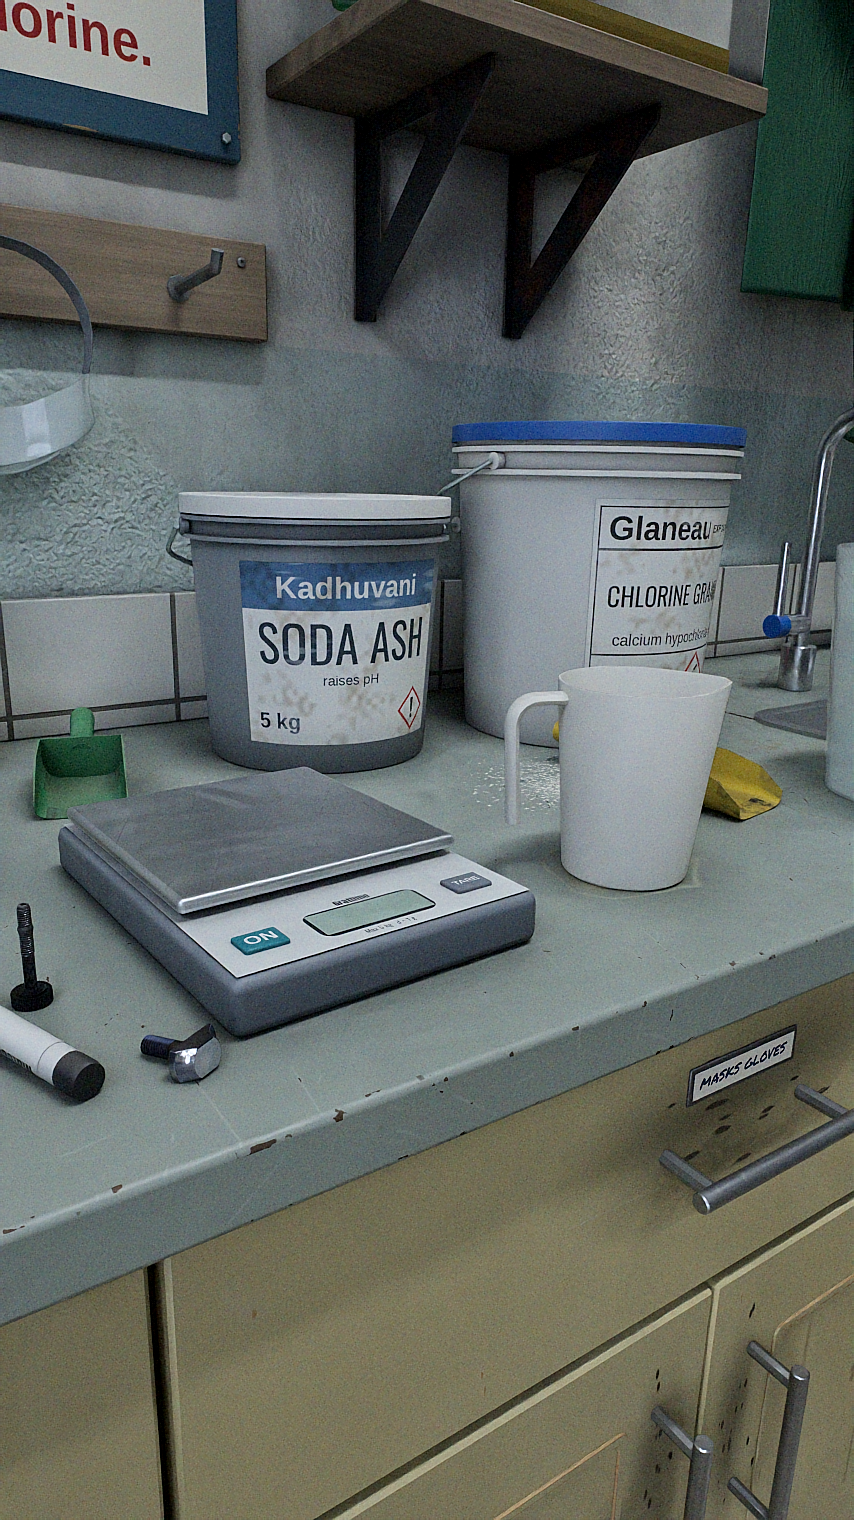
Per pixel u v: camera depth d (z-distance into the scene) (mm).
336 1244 398
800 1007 548
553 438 782
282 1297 389
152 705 918
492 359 1047
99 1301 343
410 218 869
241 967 412
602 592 816
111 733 888
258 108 856
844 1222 639
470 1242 443
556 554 815
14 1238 306
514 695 872
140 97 789
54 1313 334
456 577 1090
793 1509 706
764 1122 557
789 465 1347
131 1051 401
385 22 710
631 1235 512
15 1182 326
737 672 1234
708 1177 539
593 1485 548
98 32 762
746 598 1341
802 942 513
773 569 1357
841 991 569
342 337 949
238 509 713
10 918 518
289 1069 391
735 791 742
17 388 806
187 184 839
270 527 715
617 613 822
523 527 822
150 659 906
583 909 543
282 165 879
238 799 588
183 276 838
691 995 469
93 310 806
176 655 919
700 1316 568
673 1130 509
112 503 869
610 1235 501
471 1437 479
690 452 786
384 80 814
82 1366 345
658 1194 516
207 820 551
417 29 720
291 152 880
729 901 557
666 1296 545
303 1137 359
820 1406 688
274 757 777
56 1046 377
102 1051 401
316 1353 407
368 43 745
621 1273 515
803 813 709
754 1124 552
